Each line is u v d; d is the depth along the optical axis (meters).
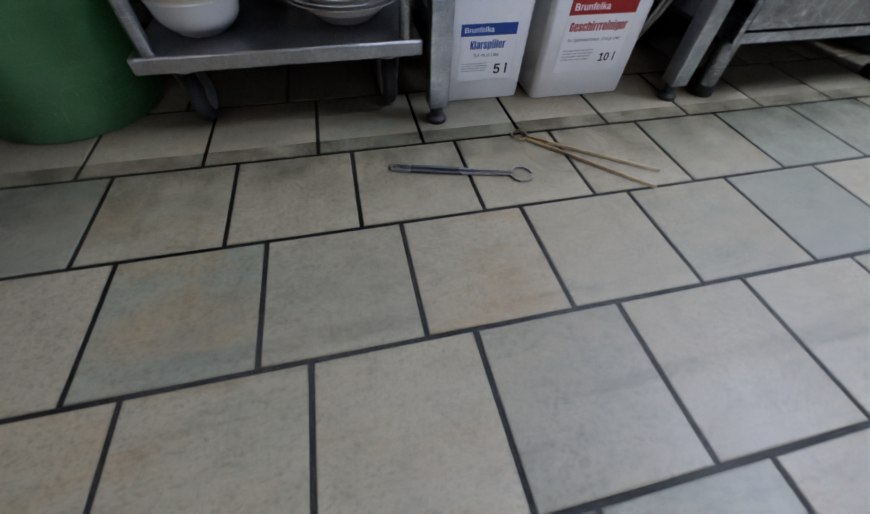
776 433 0.399
